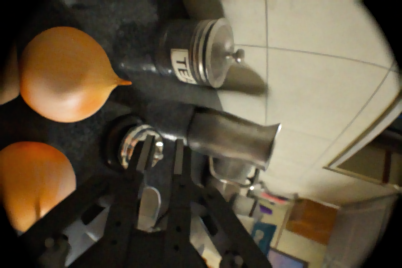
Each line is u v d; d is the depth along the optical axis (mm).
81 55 118
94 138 224
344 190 823
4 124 134
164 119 341
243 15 273
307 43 268
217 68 250
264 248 551
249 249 91
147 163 121
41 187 117
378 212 665
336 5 196
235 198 887
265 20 265
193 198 113
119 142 251
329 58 272
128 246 80
